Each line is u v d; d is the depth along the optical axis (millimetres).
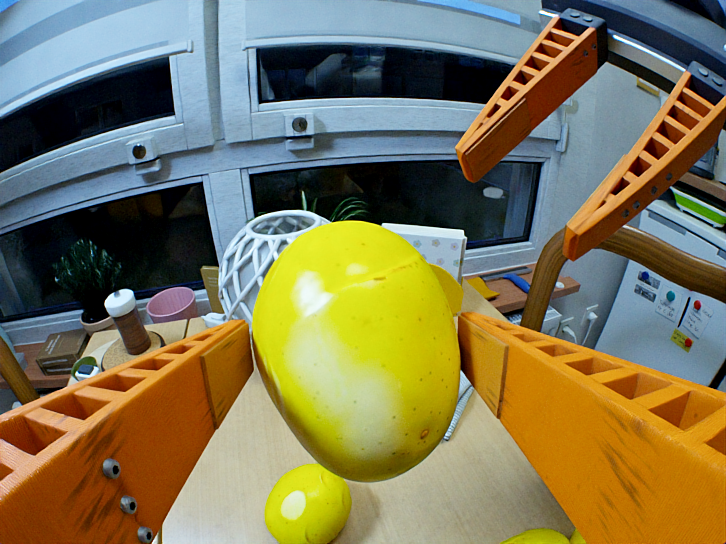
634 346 993
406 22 575
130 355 380
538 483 259
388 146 759
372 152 755
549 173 932
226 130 618
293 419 76
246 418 344
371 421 68
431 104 720
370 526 238
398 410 69
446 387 76
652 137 68
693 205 727
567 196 926
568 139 863
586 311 1151
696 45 58
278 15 505
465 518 239
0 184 444
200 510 238
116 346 393
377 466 72
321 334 72
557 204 977
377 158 772
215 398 66
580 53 94
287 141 660
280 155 698
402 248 90
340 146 727
